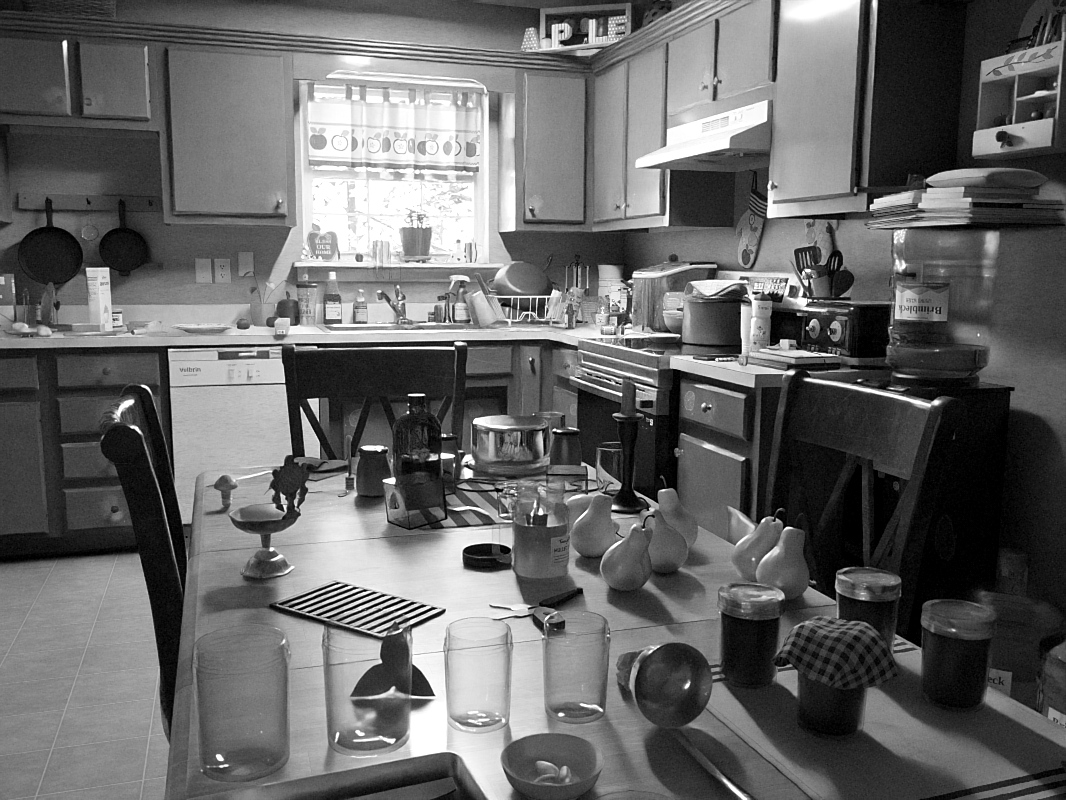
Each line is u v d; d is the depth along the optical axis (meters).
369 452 1.880
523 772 0.863
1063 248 2.490
